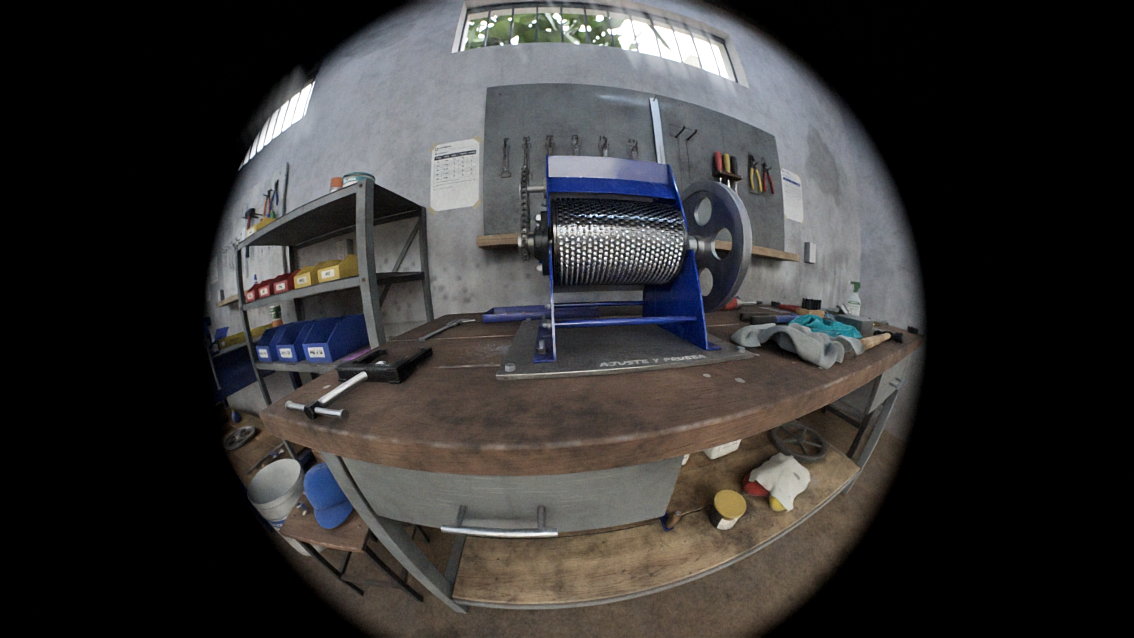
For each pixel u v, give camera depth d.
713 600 0.402
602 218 0.361
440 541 0.681
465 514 0.259
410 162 0.715
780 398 0.200
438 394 0.255
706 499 0.675
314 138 0.584
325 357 0.543
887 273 0.746
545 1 0.544
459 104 0.669
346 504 0.384
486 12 0.573
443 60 0.586
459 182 0.762
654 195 0.387
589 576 0.469
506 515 0.262
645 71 0.670
